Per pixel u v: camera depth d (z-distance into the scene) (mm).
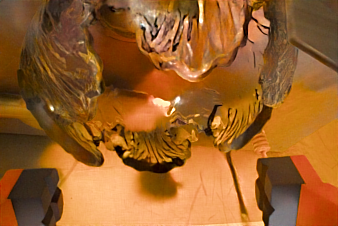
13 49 273
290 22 80
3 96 305
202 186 468
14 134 382
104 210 389
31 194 106
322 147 638
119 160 428
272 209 111
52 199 119
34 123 331
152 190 430
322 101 443
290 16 82
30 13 247
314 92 420
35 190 108
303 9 85
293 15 81
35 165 377
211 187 475
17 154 373
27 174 115
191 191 456
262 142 471
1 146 369
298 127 498
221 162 505
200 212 447
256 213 490
